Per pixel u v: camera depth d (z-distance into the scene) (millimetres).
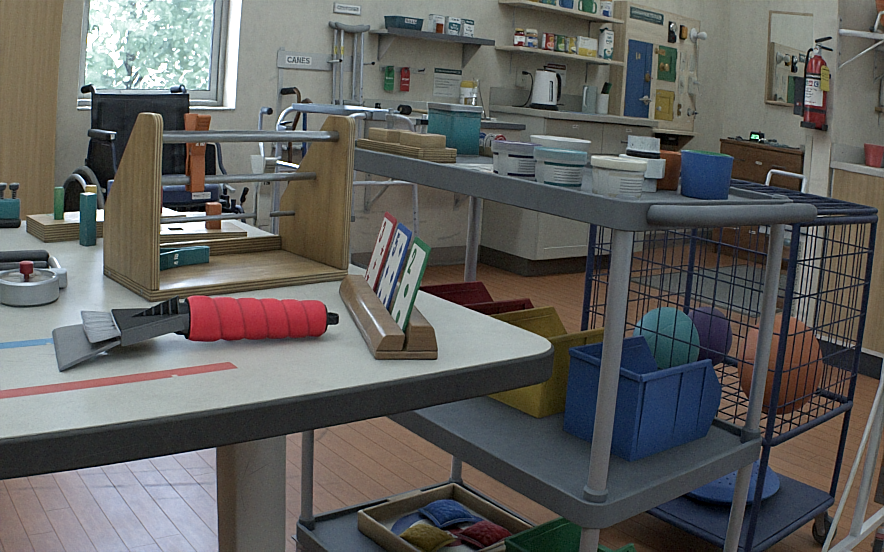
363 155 1501
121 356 752
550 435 1401
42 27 3251
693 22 6486
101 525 1984
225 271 1059
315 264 1142
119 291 971
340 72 4684
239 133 1005
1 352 719
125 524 2010
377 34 4880
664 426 1350
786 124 6666
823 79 3704
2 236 1219
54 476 2189
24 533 1869
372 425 2832
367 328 869
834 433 2993
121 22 4107
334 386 735
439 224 5395
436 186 1349
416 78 5103
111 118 3647
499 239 5488
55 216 1241
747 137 6976
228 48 4451
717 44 6947
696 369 1378
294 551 2005
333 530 1791
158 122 909
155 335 763
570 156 1225
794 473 2631
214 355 784
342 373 770
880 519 2007
